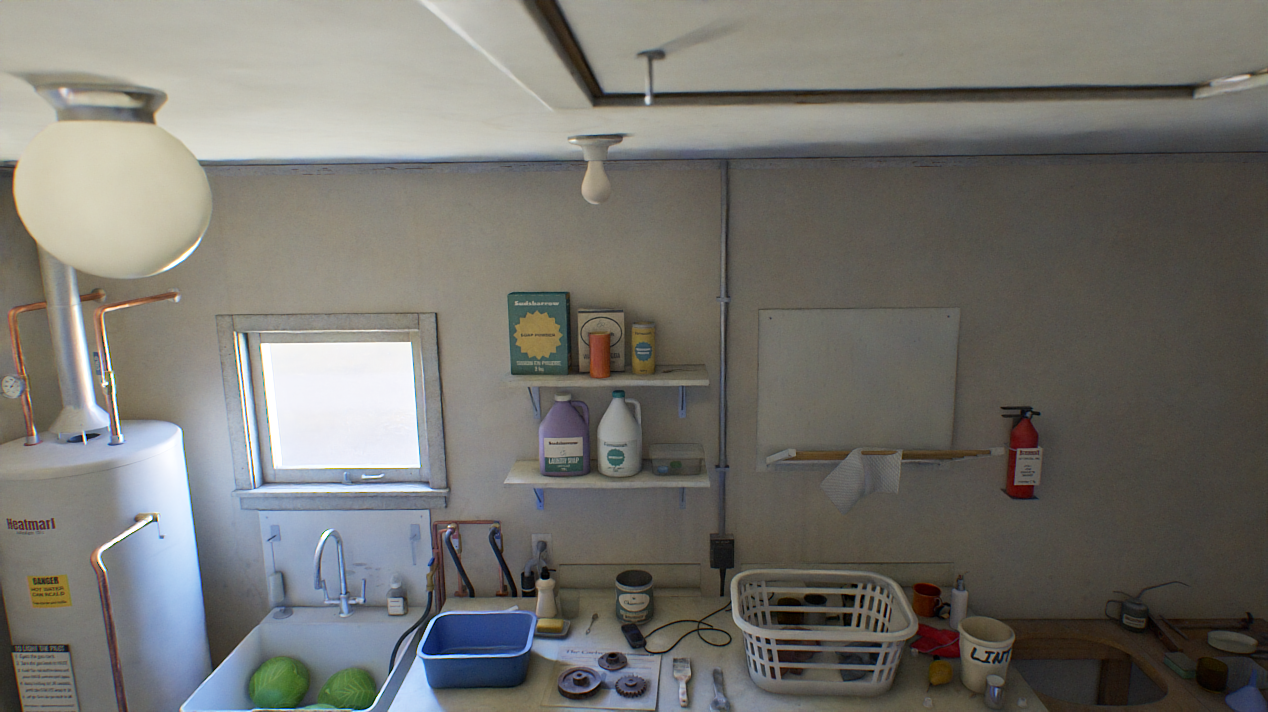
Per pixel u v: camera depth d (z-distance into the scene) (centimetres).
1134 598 272.7
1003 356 264.1
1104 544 276.6
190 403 271.3
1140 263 257.5
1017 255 257.5
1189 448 269.4
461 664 221.3
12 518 218.1
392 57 69.5
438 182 255.6
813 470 271.2
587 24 57.4
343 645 273.5
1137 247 256.5
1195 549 276.5
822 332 261.8
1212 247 256.2
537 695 220.4
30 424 233.9
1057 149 225.1
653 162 251.3
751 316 262.7
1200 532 275.3
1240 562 277.2
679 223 257.1
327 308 264.2
